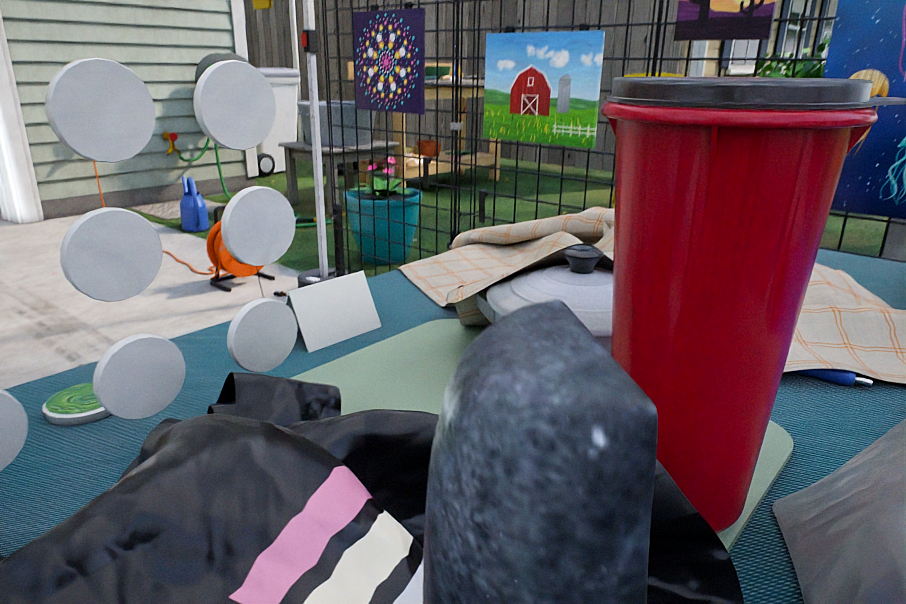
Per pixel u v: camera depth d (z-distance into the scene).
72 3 3.801
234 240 0.308
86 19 3.867
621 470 0.065
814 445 0.329
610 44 5.453
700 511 0.243
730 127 0.188
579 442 0.065
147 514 0.163
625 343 0.239
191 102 4.477
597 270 0.373
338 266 2.518
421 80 1.964
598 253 0.359
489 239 0.664
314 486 0.176
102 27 3.949
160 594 0.156
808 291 0.467
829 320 0.435
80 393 0.358
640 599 0.071
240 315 0.323
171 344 0.296
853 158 1.279
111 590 0.151
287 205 0.327
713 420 0.227
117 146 0.258
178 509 0.166
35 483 0.292
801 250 0.206
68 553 0.151
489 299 0.367
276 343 0.342
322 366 0.399
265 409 0.288
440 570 0.080
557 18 5.709
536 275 0.375
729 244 0.201
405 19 1.944
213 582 0.161
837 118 0.182
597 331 0.325
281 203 0.324
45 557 0.149
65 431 0.333
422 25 1.915
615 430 0.065
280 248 0.330
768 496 0.290
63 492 0.286
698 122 0.187
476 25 6.285
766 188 0.193
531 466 0.067
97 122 0.251
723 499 0.242
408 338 0.442
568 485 0.066
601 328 0.326
